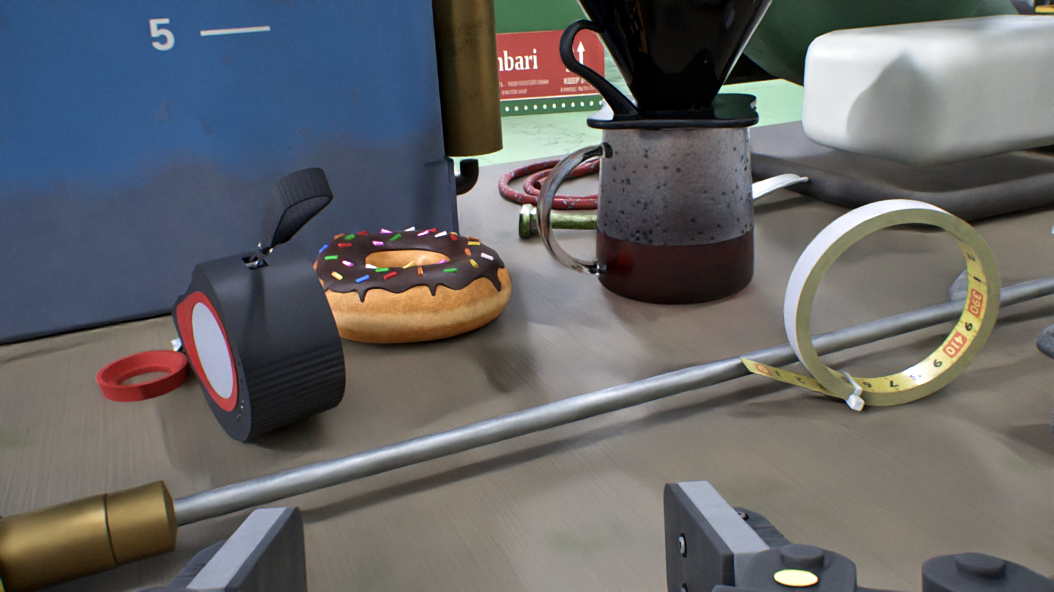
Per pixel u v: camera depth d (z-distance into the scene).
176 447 0.349
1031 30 0.589
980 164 0.716
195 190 0.470
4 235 0.440
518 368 0.401
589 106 5.107
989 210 0.561
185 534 0.294
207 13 0.447
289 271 0.330
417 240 0.474
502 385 0.385
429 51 0.511
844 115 0.621
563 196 0.659
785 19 0.679
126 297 0.472
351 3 0.474
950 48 0.554
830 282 0.483
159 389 0.391
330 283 0.425
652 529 0.283
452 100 0.581
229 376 0.326
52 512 0.262
